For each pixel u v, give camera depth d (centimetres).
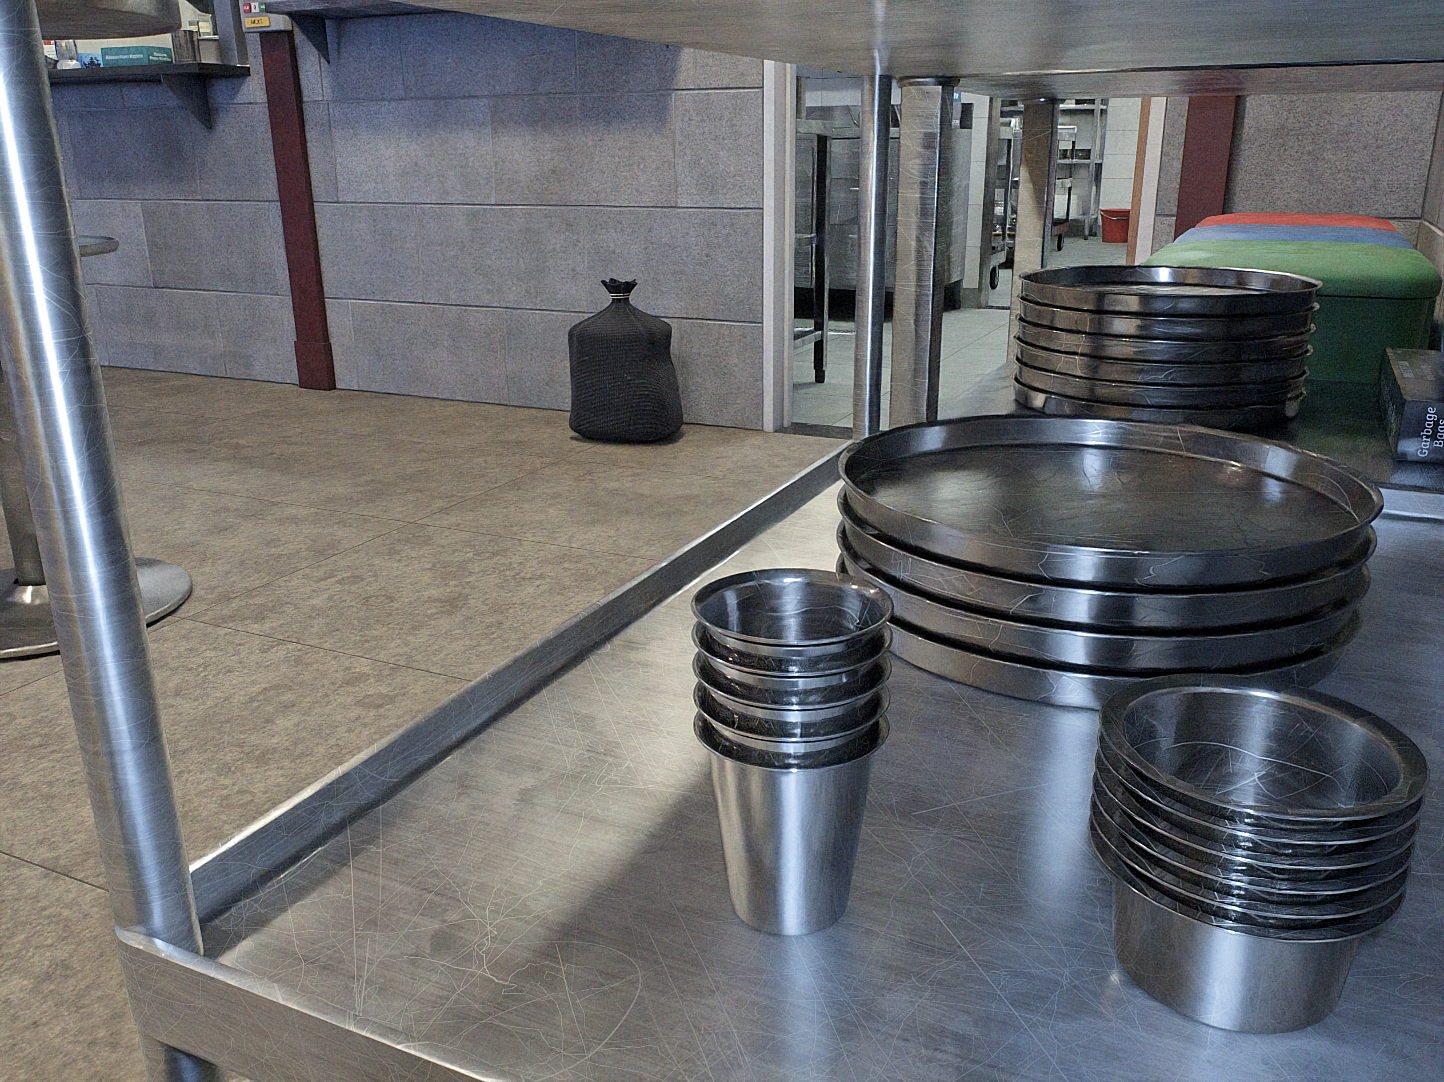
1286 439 110.9
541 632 195.9
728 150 314.6
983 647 60.2
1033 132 144.2
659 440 325.0
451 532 247.7
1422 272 146.8
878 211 97.1
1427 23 57.2
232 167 390.0
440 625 199.1
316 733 162.4
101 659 36.0
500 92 339.0
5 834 138.8
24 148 31.6
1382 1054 36.4
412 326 377.2
